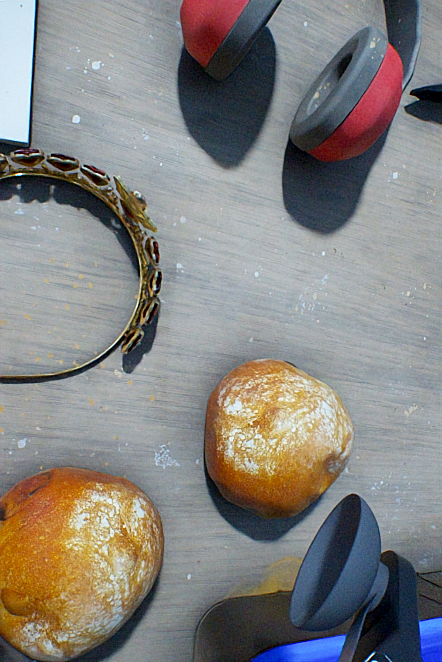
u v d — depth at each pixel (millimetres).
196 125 308
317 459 275
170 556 308
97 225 287
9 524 237
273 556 336
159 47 298
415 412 381
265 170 327
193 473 313
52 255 278
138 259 293
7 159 254
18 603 225
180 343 308
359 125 279
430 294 384
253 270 325
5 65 259
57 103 277
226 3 246
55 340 280
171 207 303
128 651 299
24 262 272
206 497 317
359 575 117
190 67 306
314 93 321
